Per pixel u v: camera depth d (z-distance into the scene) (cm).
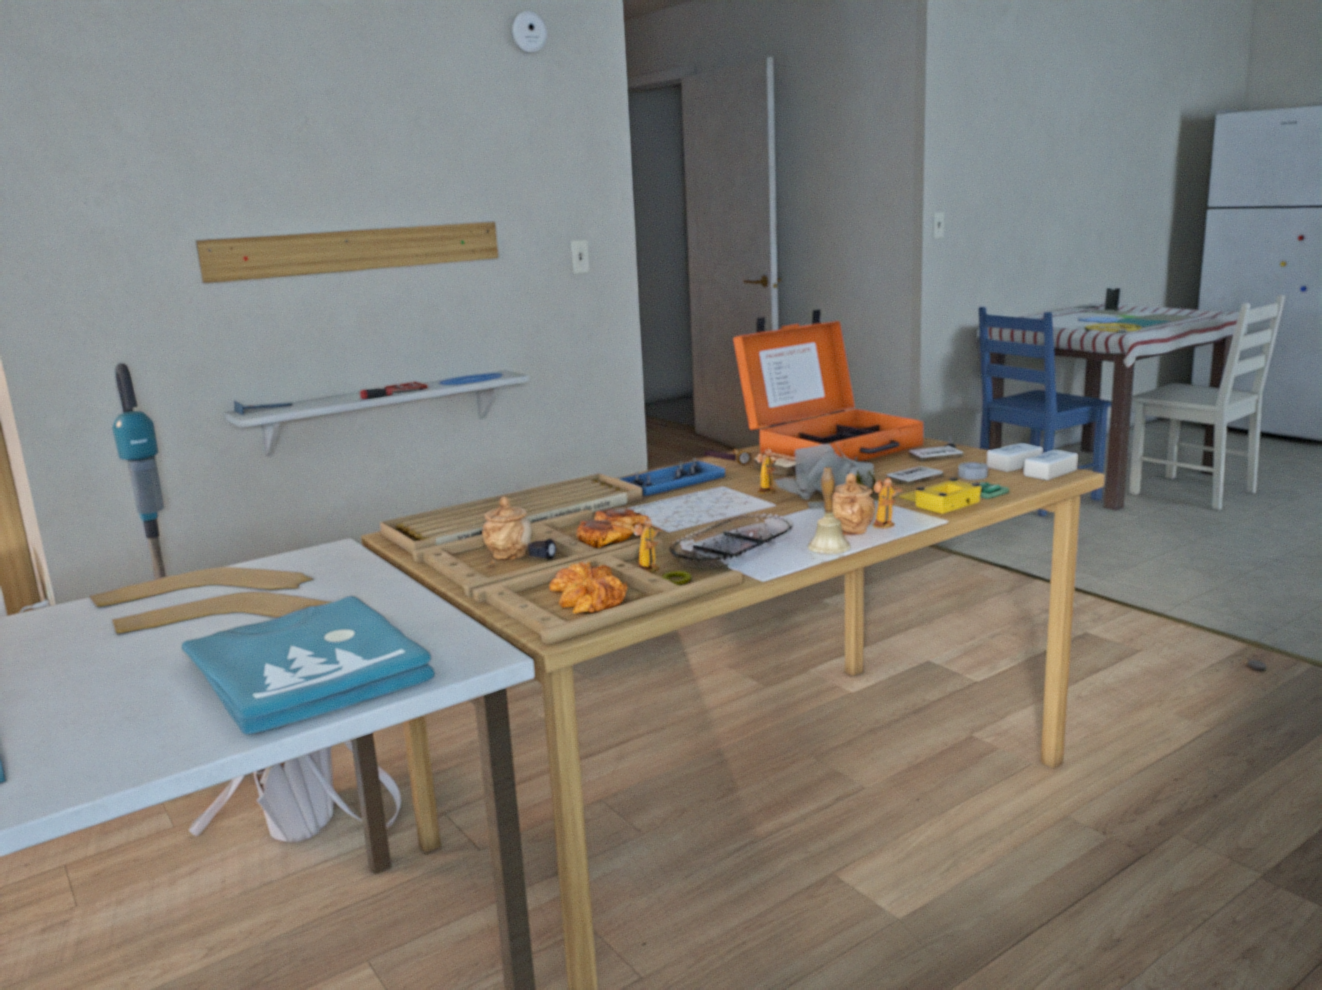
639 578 187.1
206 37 293.1
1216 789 252.7
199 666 158.0
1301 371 542.8
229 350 312.9
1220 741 273.5
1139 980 194.7
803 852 236.6
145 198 292.2
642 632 173.0
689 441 622.7
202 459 314.5
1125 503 469.5
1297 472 503.1
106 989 205.1
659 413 703.9
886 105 478.0
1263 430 564.3
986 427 476.4
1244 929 206.3
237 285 310.6
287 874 237.6
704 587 183.1
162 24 286.3
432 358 350.6
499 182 352.1
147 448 285.9
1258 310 438.0
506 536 202.8
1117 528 437.6
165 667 164.9
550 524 222.2
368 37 318.4
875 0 471.3
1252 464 472.1
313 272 320.6
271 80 305.0
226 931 219.9
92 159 283.0
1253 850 229.7
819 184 521.5
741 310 565.2
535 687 321.9
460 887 230.3
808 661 330.3
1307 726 278.6
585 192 371.7
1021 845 235.3
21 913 228.8
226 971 208.4
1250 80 604.9
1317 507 451.6
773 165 518.6
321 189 319.1
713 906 220.3
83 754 139.5
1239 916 209.9
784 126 533.2
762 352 281.9
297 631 166.4
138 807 131.4
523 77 349.8
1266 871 222.8
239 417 306.4
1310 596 360.7
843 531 210.0
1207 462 505.1
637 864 235.2
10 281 277.7
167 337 302.4
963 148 480.0
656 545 205.8
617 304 388.6
